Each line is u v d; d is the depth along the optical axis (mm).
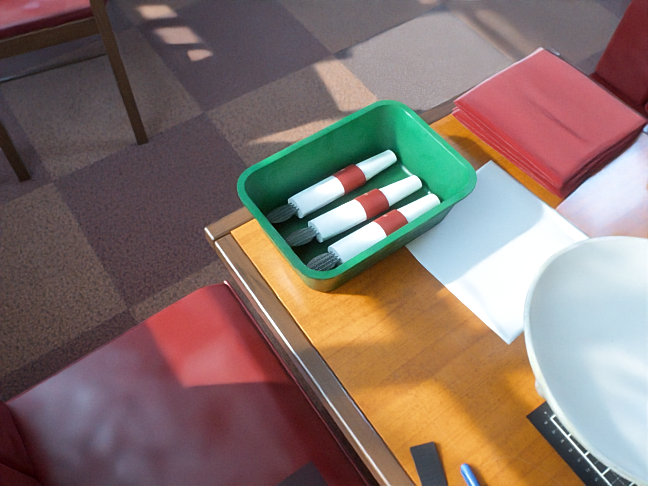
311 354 756
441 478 680
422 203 851
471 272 824
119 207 1779
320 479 955
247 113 1991
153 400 1021
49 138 1911
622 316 726
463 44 2199
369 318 784
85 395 1027
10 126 1933
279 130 1955
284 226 853
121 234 1730
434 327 780
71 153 1882
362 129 876
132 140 1916
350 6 2295
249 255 829
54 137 1914
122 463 970
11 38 1533
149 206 1784
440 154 839
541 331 692
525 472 688
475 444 703
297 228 851
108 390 1031
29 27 1534
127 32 2184
